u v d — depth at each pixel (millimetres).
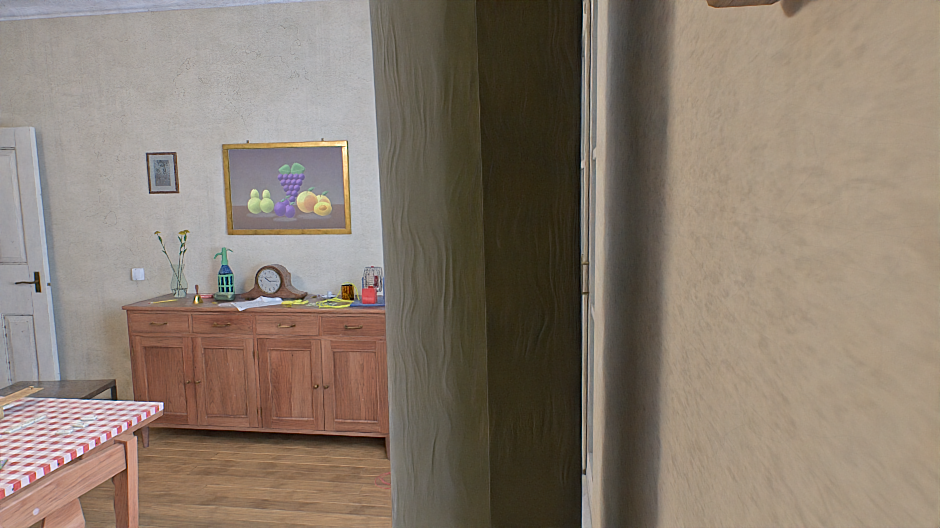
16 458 1806
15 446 1894
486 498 322
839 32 109
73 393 3358
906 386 88
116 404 2269
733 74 172
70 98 3915
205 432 3864
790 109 131
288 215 3793
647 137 324
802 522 125
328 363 3383
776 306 139
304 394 3435
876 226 97
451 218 313
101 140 3921
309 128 3712
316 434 3805
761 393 149
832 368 112
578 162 418
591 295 1306
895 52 91
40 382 3571
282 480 3194
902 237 90
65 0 3775
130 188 3934
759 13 151
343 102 3662
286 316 3384
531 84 400
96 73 3868
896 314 91
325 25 3619
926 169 84
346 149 3671
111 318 4073
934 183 82
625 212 419
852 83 104
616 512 472
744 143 162
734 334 171
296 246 3820
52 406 2257
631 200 388
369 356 3350
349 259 3781
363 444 3641
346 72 3636
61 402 2301
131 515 1485
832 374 112
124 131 3890
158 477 3249
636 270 365
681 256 240
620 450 446
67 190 4001
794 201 129
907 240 88
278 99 3718
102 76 3864
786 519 133
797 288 128
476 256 308
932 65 83
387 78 329
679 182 244
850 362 105
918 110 86
